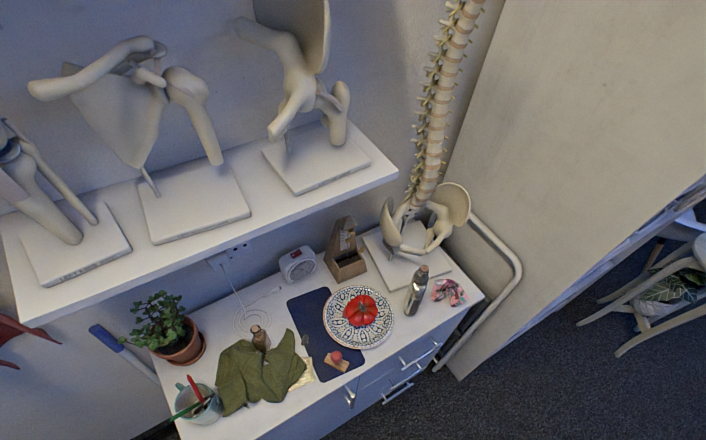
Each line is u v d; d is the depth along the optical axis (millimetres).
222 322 937
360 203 1053
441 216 949
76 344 840
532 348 1891
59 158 529
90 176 571
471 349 1511
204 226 550
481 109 904
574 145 745
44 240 512
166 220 548
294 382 856
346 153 663
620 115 653
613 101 652
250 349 893
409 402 1694
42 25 423
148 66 503
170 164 628
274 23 503
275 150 653
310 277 1031
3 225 537
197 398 820
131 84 430
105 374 992
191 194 580
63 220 482
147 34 476
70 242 505
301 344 910
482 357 1463
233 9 508
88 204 571
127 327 893
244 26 475
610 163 702
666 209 1082
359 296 946
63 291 487
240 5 509
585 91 683
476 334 1421
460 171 1073
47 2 412
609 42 620
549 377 1811
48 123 492
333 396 976
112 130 462
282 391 825
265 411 827
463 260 1268
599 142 702
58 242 512
